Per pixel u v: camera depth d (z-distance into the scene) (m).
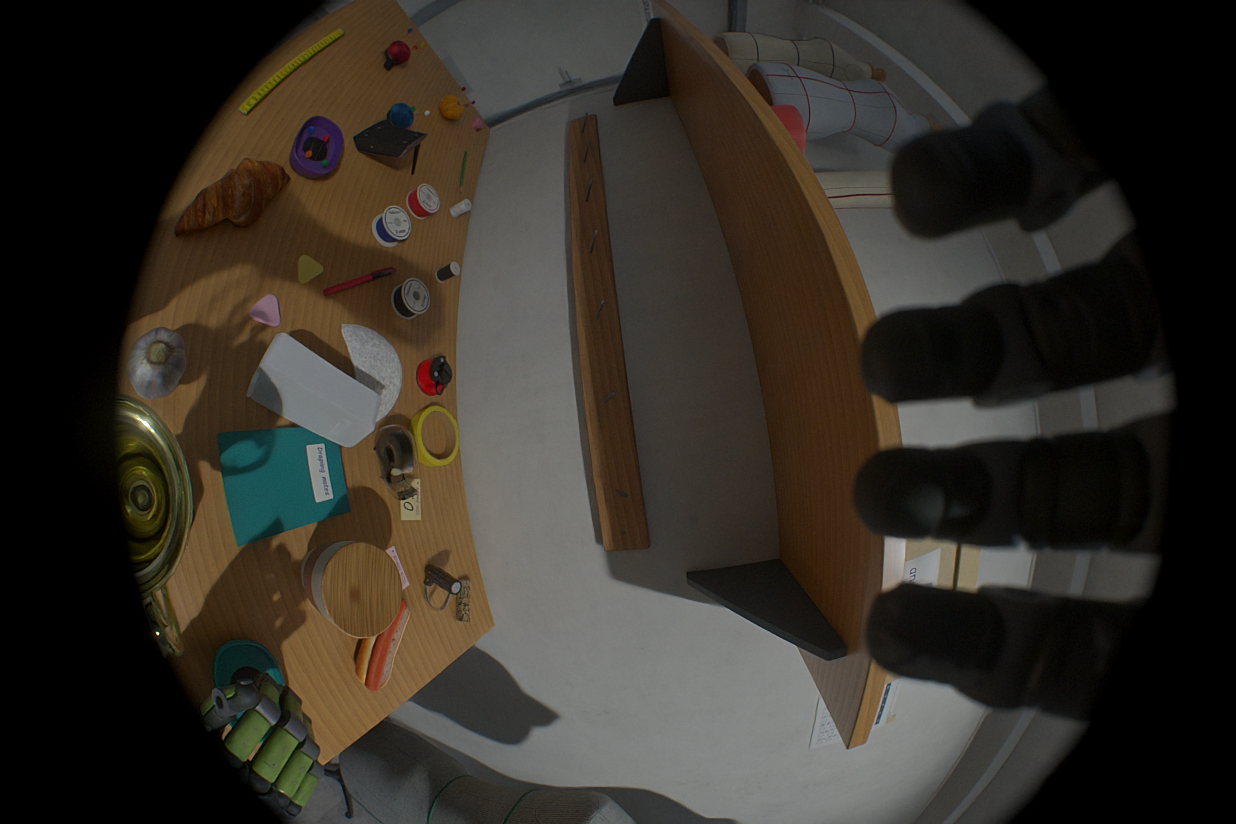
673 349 0.443
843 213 0.408
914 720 0.318
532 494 0.466
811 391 0.244
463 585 0.396
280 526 0.141
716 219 0.443
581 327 0.445
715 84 0.212
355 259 0.250
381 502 0.293
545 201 0.496
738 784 0.375
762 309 0.338
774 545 0.408
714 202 0.427
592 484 0.452
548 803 0.183
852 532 0.187
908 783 0.273
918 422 0.378
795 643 0.216
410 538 0.330
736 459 0.423
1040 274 0.275
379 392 0.297
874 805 0.282
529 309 0.483
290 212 0.129
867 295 0.154
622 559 0.440
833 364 0.194
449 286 0.466
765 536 0.411
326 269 0.206
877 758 0.321
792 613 0.256
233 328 0.097
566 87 1.077
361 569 0.172
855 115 0.257
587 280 0.448
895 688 0.342
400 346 0.352
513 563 0.467
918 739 0.303
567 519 0.456
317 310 0.204
